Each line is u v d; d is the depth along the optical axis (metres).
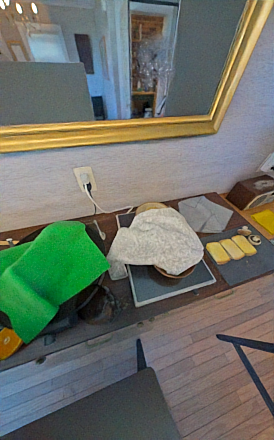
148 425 0.168
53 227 0.393
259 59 0.383
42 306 0.280
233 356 0.944
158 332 1.027
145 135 0.430
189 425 0.759
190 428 0.753
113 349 0.962
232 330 1.039
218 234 0.565
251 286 1.253
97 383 0.857
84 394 0.828
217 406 0.803
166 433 0.148
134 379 0.310
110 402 0.253
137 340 0.945
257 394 0.834
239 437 0.736
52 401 0.809
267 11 0.294
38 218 0.612
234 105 0.463
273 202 0.807
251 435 0.741
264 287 1.248
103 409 0.239
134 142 0.467
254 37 0.323
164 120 0.419
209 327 1.050
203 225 0.604
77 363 0.914
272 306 1.148
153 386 0.251
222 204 0.703
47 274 0.325
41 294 0.301
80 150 0.439
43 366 0.904
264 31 0.342
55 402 0.807
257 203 0.725
